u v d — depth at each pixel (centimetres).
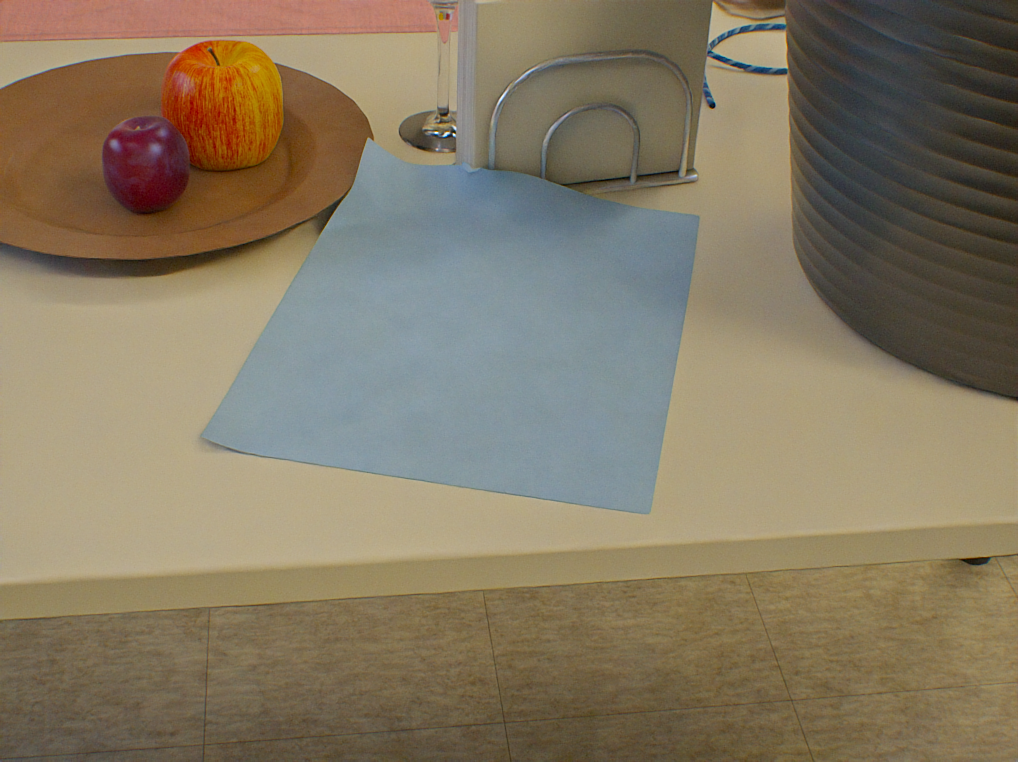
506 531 67.2
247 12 113.1
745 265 86.2
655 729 153.1
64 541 65.7
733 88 105.3
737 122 101.0
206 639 161.1
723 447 72.6
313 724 152.1
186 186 87.7
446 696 155.8
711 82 106.0
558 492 69.4
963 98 66.2
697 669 160.0
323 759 148.6
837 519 68.6
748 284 84.6
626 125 91.1
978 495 70.3
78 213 87.9
